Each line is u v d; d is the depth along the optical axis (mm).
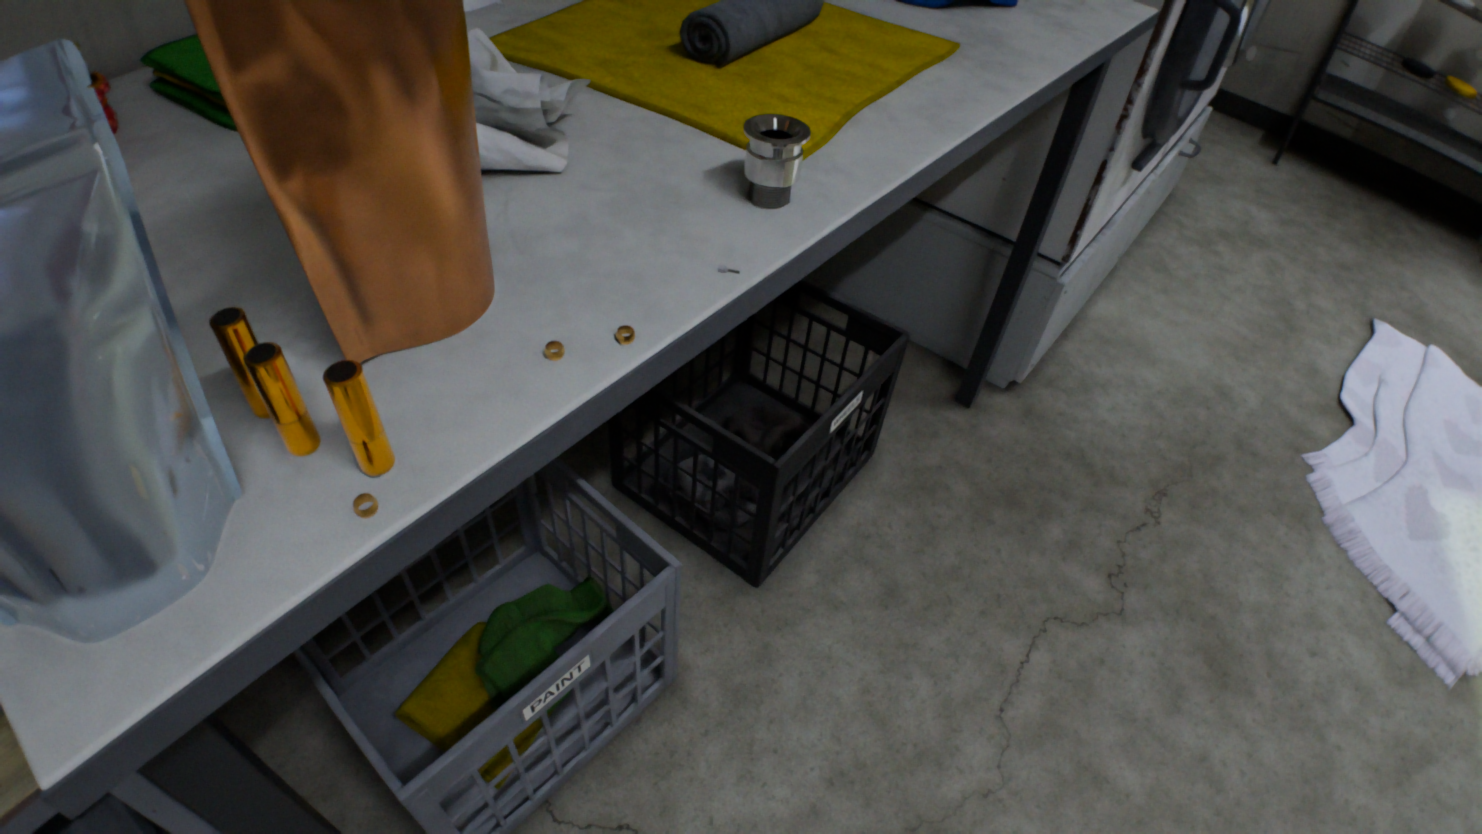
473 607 1282
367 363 442
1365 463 1675
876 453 1612
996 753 1178
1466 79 2476
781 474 1141
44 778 263
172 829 683
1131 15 1074
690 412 1185
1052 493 1568
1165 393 1817
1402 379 1914
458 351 455
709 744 1162
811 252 569
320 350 447
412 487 382
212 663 309
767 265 540
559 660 886
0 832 513
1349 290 2241
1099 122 1342
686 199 595
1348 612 1396
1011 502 1543
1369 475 1653
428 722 1105
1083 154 1393
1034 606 1374
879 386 1365
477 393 431
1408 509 1579
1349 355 1996
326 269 385
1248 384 1867
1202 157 2816
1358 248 2444
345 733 1124
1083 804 1125
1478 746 1189
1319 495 1609
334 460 390
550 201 580
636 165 628
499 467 401
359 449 366
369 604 1282
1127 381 1837
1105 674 1285
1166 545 1491
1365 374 1909
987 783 1144
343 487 378
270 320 463
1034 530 1497
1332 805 1125
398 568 376
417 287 426
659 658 1130
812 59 813
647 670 1115
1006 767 1163
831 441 1290
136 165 590
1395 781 1151
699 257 541
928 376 1796
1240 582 1436
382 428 370
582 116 685
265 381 347
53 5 634
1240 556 1481
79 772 271
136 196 556
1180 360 1913
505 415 421
